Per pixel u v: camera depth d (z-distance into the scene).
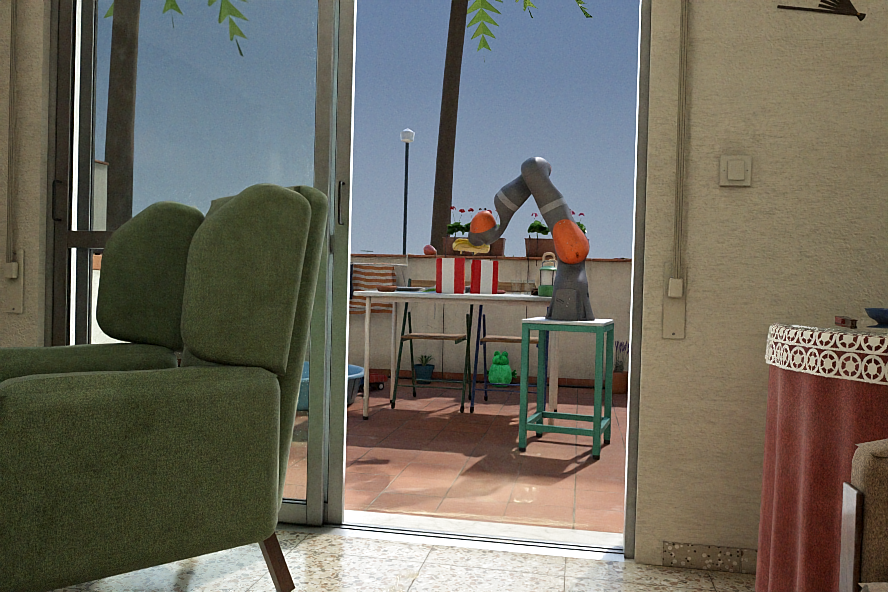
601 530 2.403
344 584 1.923
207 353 1.636
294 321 1.846
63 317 2.503
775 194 2.043
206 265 1.623
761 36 2.045
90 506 1.451
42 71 2.467
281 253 1.744
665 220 2.099
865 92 1.997
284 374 1.783
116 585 1.875
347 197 2.344
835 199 2.015
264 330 1.721
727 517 2.078
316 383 2.337
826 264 2.021
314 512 2.344
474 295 4.017
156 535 1.541
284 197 1.745
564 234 3.496
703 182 2.079
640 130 2.138
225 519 1.643
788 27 2.031
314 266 1.886
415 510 2.563
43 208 2.493
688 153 2.085
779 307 2.045
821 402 1.437
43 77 2.473
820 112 2.019
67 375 1.464
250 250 1.691
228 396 1.639
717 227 2.073
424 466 3.177
